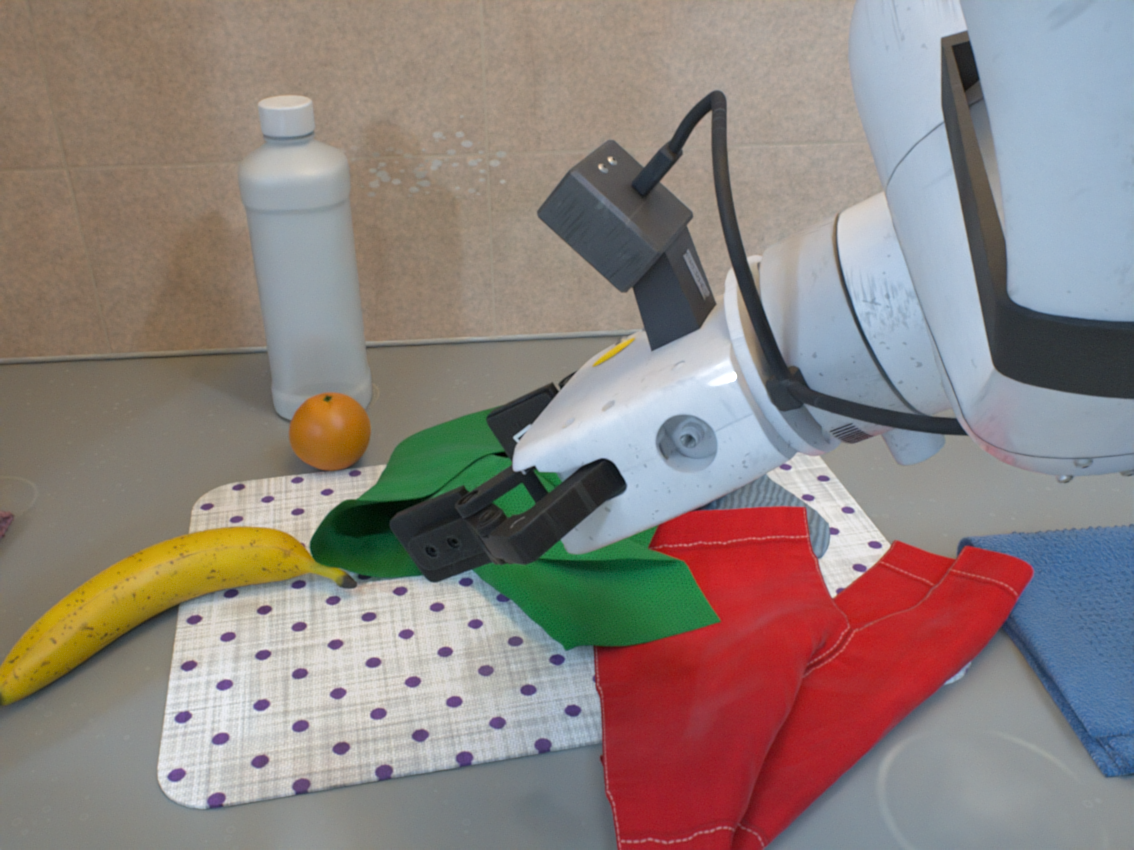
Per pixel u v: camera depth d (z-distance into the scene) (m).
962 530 0.658
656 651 0.560
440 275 0.858
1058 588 0.592
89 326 0.853
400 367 0.850
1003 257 0.194
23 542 0.655
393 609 0.595
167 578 0.579
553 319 0.886
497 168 0.820
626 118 0.810
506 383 0.825
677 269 0.383
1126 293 0.174
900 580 0.609
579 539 0.403
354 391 0.774
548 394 0.491
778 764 0.493
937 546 0.645
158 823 0.476
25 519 0.676
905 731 0.519
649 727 0.505
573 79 0.793
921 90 0.257
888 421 0.315
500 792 0.489
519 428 0.505
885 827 0.471
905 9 0.262
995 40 0.160
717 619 0.576
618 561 0.610
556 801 0.485
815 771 0.484
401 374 0.839
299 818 0.478
